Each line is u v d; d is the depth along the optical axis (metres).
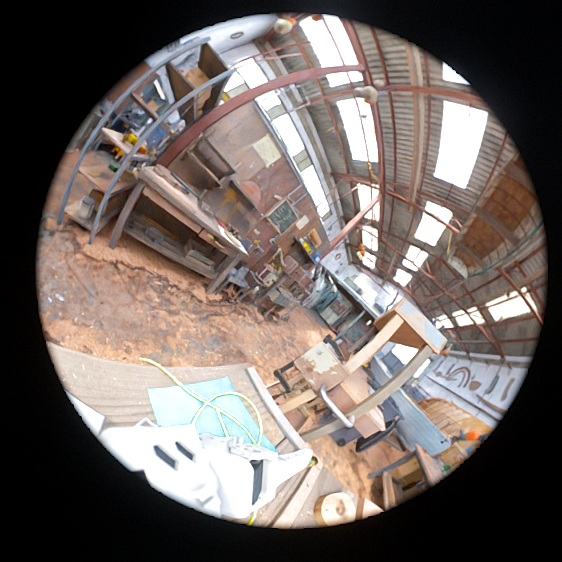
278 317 3.315
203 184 1.460
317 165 5.248
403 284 9.932
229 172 1.521
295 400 0.422
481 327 2.469
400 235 6.230
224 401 0.190
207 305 1.591
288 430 0.203
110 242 0.618
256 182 1.876
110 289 0.525
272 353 1.908
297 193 2.400
